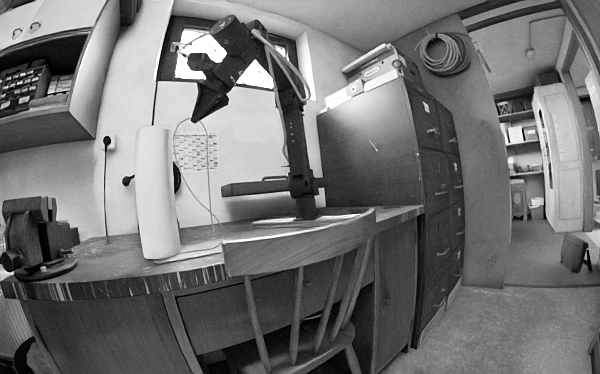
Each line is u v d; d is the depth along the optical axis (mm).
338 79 1496
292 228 625
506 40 1094
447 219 967
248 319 367
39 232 166
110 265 275
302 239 308
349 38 1548
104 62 545
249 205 1032
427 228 787
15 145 278
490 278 1053
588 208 849
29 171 373
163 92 799
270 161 1118
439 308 928
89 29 331
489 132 1051
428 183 816
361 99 998
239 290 365
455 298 1111
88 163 587
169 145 377
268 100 1133
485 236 1116
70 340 145
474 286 1153
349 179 1118
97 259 299
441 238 899
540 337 392
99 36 407
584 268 511
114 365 188
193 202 873
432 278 827
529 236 1580
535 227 1746
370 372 599
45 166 438
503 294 904
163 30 767
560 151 1225
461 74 1136
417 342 770
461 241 1185
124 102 686
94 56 426
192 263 322
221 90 358
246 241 284
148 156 332
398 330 697
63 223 249
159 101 789
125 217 685
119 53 639
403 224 716
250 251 284
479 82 1036
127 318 234
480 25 882
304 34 1367
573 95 864
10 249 88
